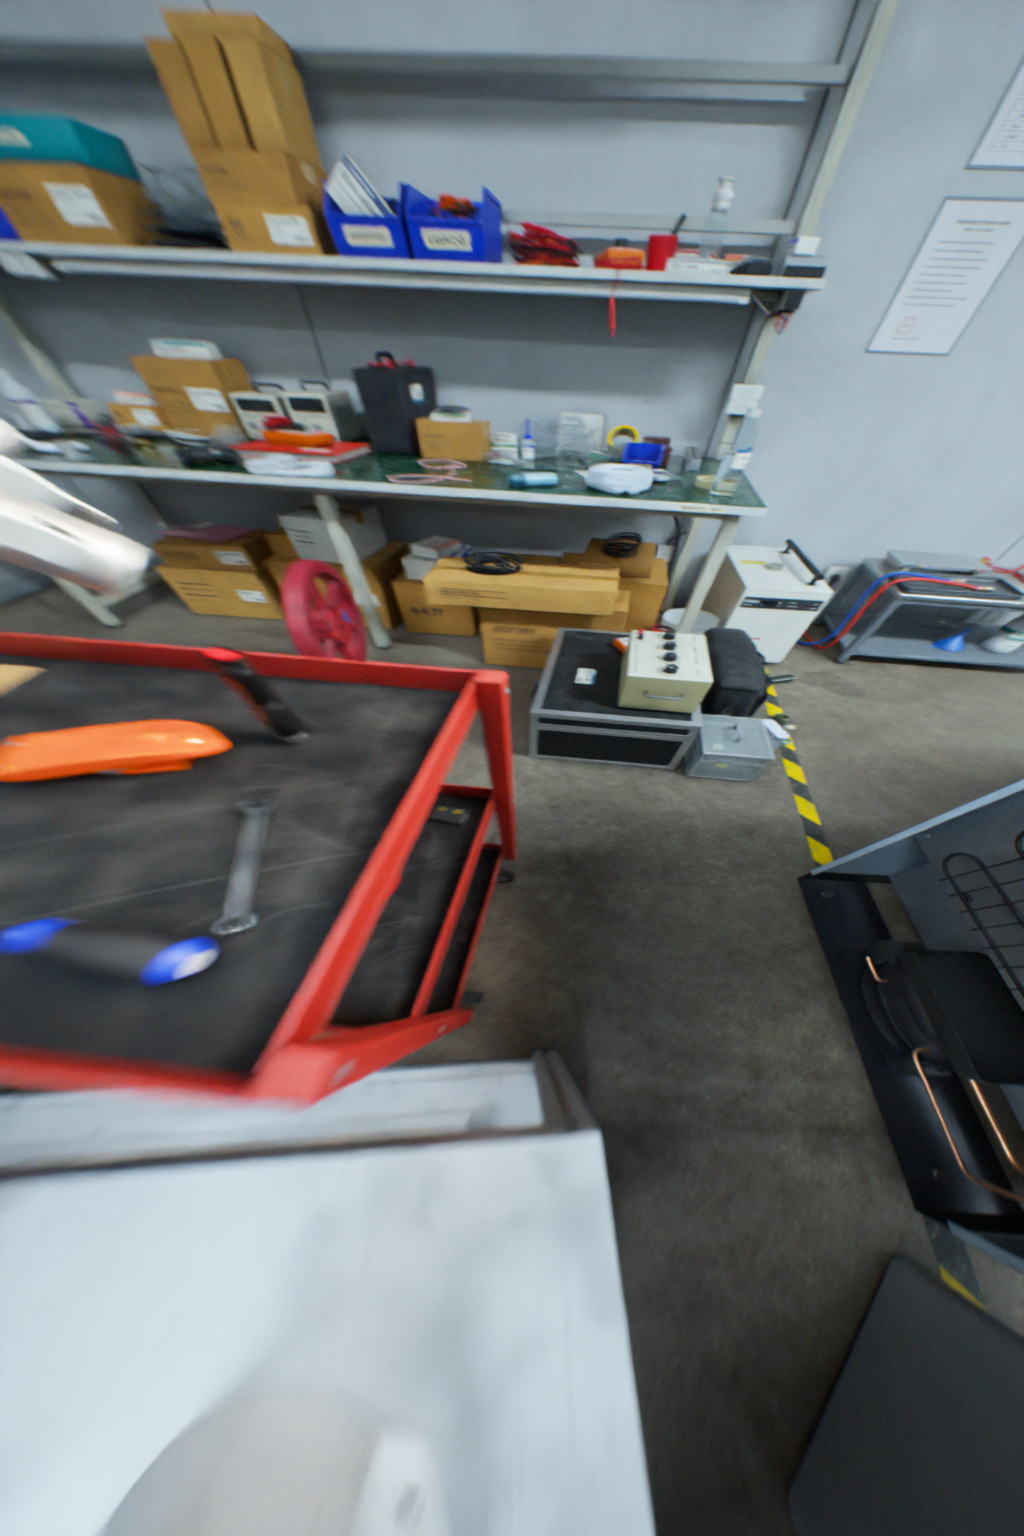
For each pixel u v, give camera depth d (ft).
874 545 6.241
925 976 2.456
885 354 4.470
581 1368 0.864
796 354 4.534
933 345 4.375
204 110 3.161
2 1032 0.785
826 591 5.169
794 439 5.197
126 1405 0.816
